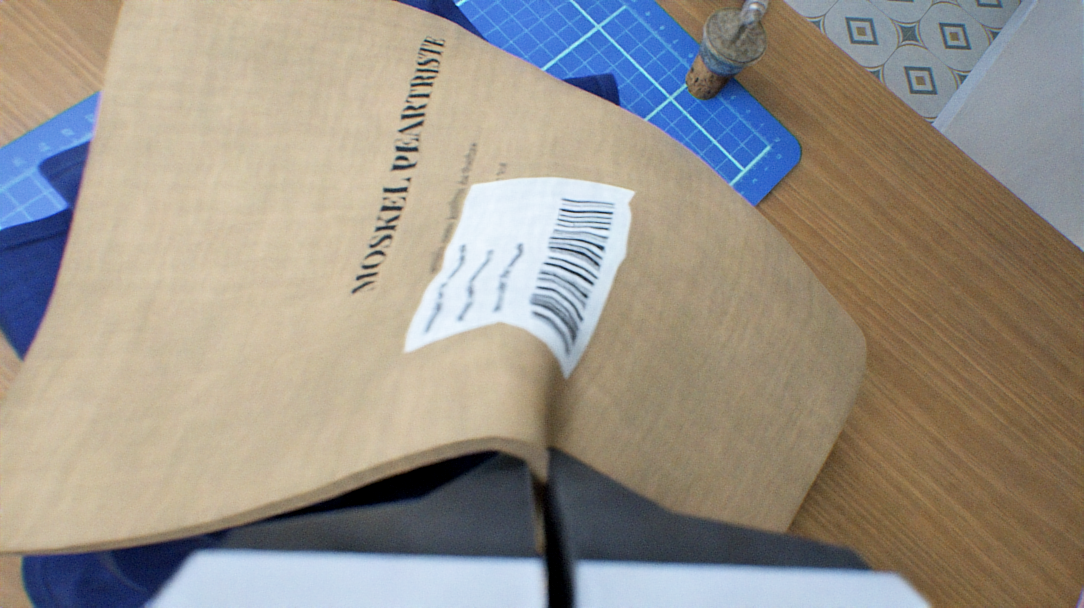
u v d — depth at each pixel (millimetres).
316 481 108
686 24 294
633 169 184
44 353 171
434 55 216
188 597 56
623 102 273
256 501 114
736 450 181
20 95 231
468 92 204
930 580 244
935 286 280
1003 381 274
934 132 304
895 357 267
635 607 59
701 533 77
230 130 194
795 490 197
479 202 175
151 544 151
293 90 201
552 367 128
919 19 1553
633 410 155
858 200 285
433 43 221
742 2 304
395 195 186
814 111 294
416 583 60
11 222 216
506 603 58
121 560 158
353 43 213
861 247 279
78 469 146
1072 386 279
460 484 94
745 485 184
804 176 283
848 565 72
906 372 266
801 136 289
